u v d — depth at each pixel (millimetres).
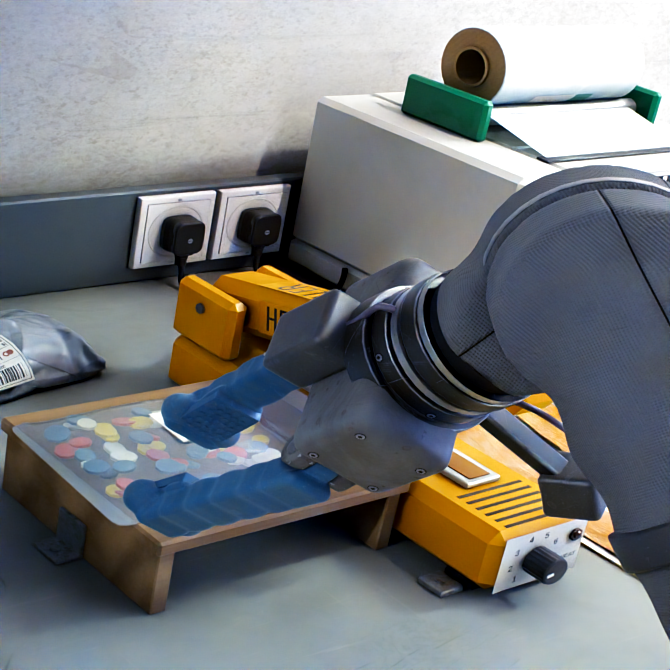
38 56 1348
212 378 1215
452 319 544
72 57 1370
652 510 495
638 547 502
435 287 573
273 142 1564
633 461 498
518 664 962
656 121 1611
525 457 613
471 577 1025
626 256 498
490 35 1419
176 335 1381
